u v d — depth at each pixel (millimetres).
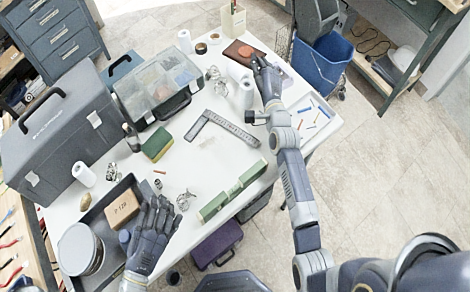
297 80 681
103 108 554
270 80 545
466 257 119
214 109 679
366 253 1222
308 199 497
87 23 1431
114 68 881
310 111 644
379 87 1278
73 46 1501
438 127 1358
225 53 724
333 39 1181
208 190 618
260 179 612
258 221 1330
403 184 1288
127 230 554
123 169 662
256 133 645
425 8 723
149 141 639
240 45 728
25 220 599
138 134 686
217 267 1295
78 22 1379
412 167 1307
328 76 1169
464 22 836
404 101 1436
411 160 1319
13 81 1604
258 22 1747
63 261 533
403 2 802
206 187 621
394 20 1264
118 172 646
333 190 1327
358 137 1394
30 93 1548
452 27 882
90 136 593
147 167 654
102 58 1836
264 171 605
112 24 1976
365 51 1339
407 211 1245
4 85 1620
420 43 1191
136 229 458
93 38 1562
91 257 526
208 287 1029
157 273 585
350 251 1236
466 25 835
